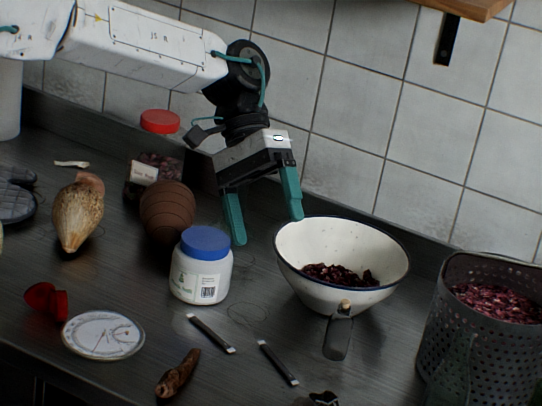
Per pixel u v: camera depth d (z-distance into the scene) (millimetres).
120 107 2122
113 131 2129
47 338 1591
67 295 1698
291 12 1875
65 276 1745
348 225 1874
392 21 1795
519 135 1766
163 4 1989
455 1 1511
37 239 1831
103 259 1809
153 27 1377
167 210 1833
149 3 2003
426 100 1818
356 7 1815
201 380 1562
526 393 1589
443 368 1596
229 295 1773
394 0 1780
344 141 1919
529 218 1811
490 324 1524
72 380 1534
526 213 1810
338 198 1968
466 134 1808
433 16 1759
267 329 1704
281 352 1655
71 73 2148
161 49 1375
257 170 1466
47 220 1892
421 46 1787
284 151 1442
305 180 1987
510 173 1797
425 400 1606
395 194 1911
